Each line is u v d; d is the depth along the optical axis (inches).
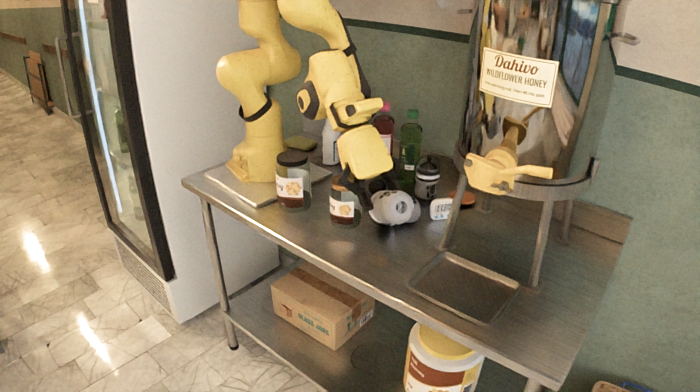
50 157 131.04
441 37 48.64
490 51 31.21
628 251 43.22
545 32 28.01
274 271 85.95
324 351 57.63
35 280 77.59
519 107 31.06
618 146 40.45
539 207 47.93
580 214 45.00
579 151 32.07
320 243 42.34
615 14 27.54
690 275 39.33
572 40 27.79
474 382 48.50
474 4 32.41
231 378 62.47
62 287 76.78
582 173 33.49
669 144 37.05
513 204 49.94
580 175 33.45
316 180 53.07
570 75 28.94
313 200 49.58
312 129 66.90
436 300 34.48
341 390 52.01
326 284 61.72
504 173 30.20
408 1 49.50
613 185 42.10
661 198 39.18
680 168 37.04
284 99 69.39
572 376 53.11
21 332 64.92
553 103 30.02
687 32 32.53
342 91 36.14
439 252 40.21
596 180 43.13
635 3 34.59
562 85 29.33
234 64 44.40
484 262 40.23
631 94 37.89
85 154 133.43
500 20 29.67
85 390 56.94
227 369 63.93
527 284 37.17
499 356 30.63
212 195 49.88
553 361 29.60
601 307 47.39
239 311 63.59
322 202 49.24
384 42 53.77
